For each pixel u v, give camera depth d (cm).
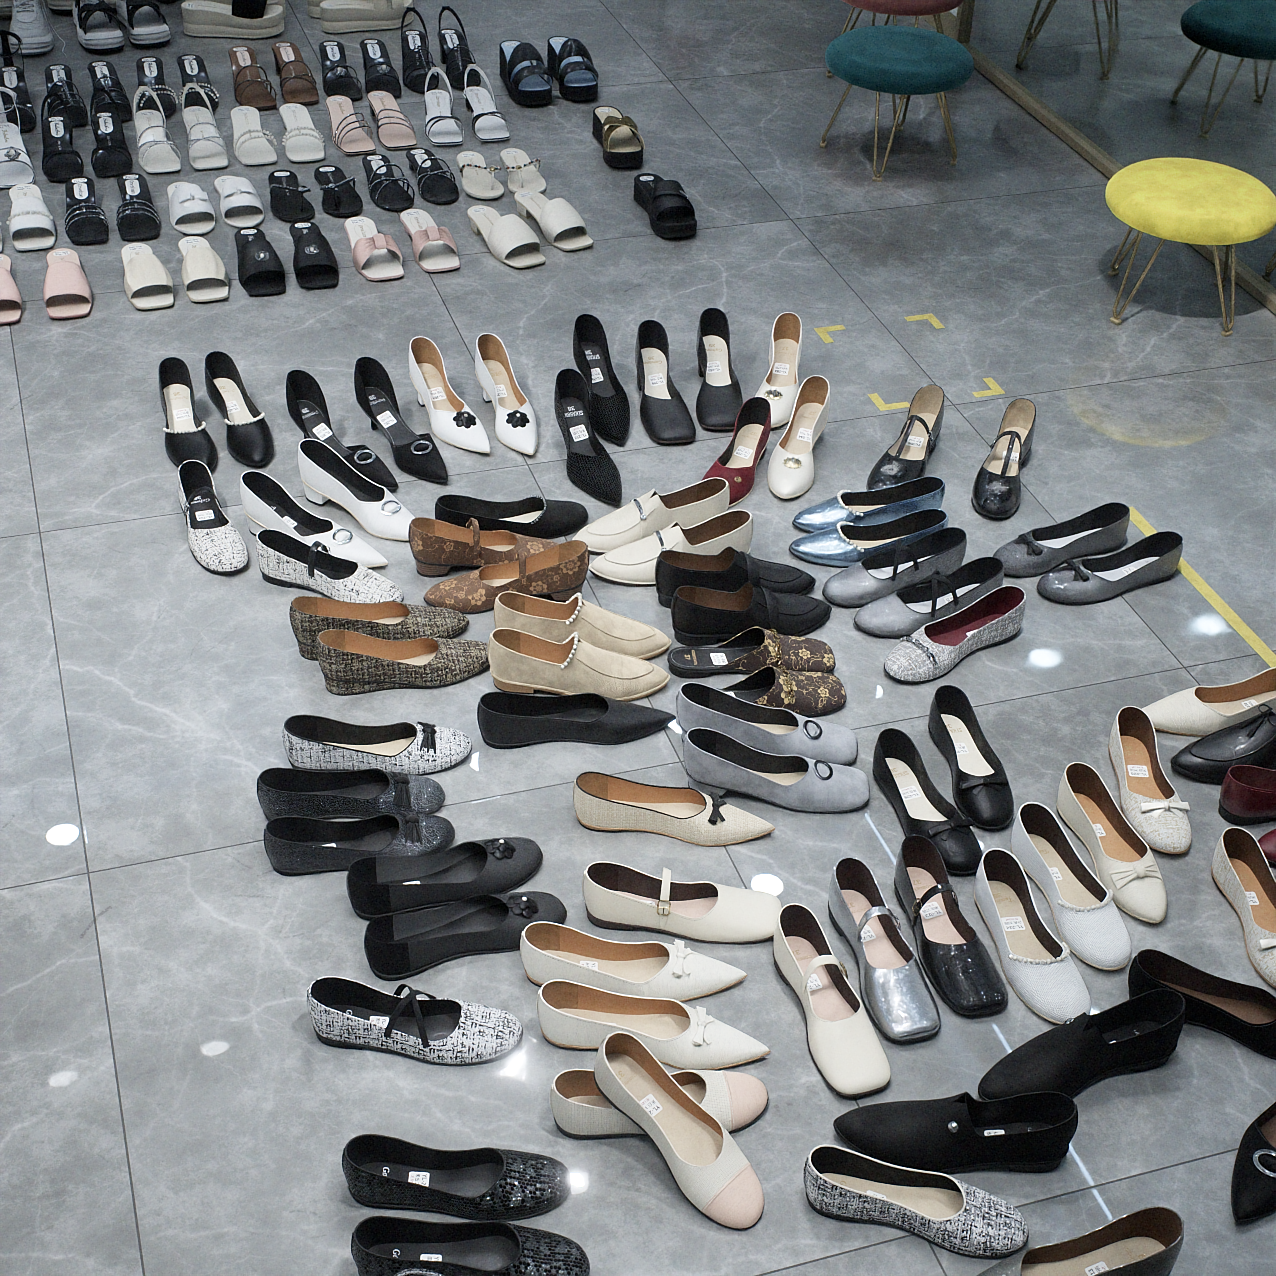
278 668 280.9
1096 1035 221.0
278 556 293.6
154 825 253.5
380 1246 202.3
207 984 231.9
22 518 309.1
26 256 381.9
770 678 280.2
